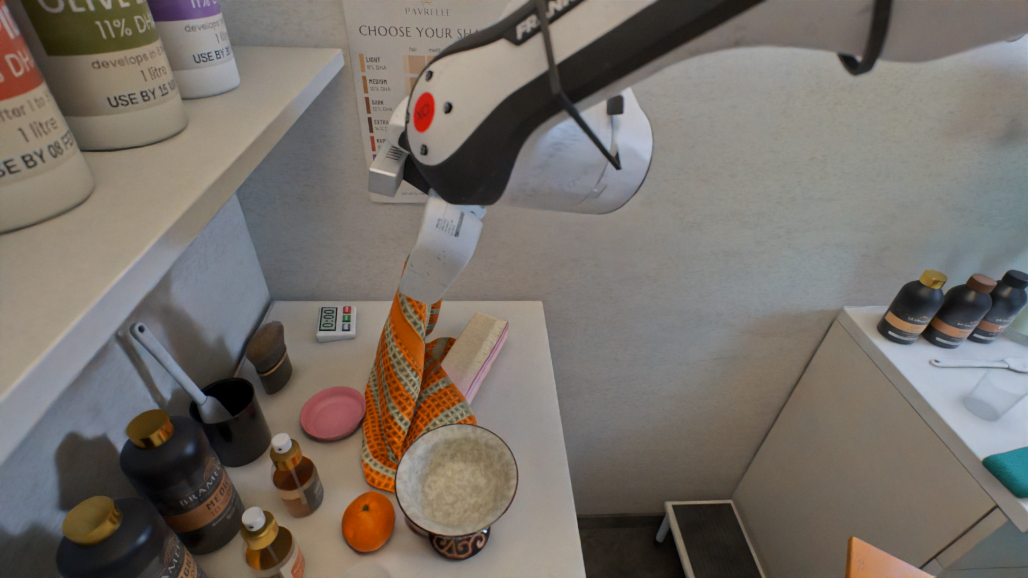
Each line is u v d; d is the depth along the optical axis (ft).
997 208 2.780
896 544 2.720
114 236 0.882
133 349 1.757
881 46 0.651
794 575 3.597
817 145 2.496
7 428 0.602
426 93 0.938
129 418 1.737
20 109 0.831
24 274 0.786
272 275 2.816
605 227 2.730
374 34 2.082
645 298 3.057
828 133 2.460
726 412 3.798
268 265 2.773
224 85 1.523
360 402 2.259
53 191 0.903
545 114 0.818
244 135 1.277
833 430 3.204
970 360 2.749
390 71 2.174
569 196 1.093
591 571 4.453
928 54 0.686
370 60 2.143
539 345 2.653
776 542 3.815
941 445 2.457
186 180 1.065
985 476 2.243
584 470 4.190
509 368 2.512
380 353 2.038
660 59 0.710
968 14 0.601
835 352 3.188
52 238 0.869
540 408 2.318
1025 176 2.664
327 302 2.868
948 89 2.355
